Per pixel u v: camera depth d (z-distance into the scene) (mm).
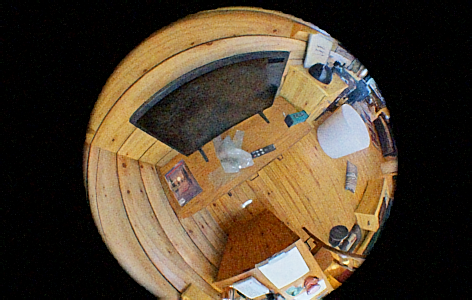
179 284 188
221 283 289
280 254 324
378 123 1196
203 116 389
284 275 290
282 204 1081
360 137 619
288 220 1033
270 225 670
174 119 302
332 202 1046
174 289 150
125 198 264
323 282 229
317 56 391
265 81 384
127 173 333
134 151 393
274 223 661
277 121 701
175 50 169
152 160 576
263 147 634
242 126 692
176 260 293
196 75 210
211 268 423
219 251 672
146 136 399
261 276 301
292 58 444
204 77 231
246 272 312
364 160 1167
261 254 410
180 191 584
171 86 192
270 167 1182
